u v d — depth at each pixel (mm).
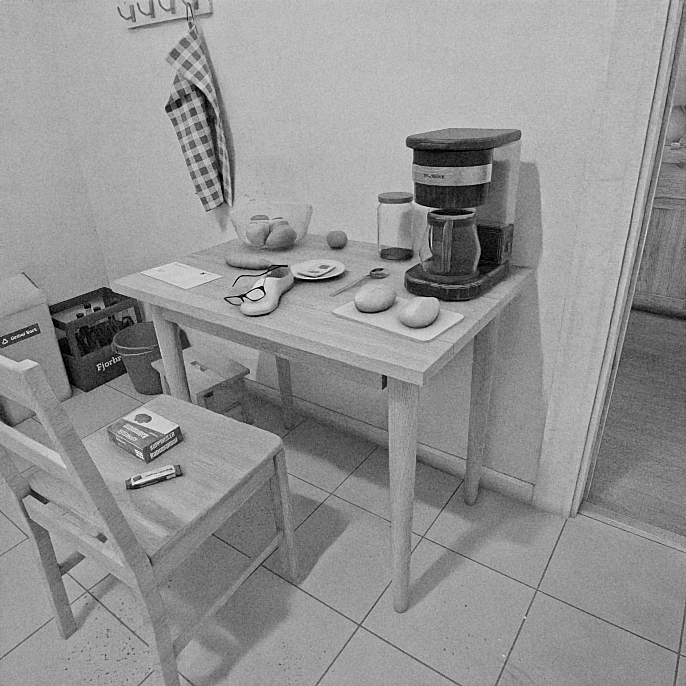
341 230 1595
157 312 1346
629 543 1418
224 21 1540
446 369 1571
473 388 1395
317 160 1545
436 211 1151
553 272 1268
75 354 2189
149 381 2191
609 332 1244
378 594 1316
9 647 1208
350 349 926
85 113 2128
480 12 1131
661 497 1567
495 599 1286
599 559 1377
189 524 957
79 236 2370
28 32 1994
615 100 1039
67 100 2167
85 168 2286
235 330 1182
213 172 1737
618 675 1098
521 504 1574
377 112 1372
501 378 1471
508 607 1264
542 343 1357
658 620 1207
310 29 1387
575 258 1205
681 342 2466
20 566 1428
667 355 2358
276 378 2070
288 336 1000
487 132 1055
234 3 1494
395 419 993
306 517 1566
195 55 1530
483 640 1191
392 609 1275
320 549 1454
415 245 1465
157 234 2159
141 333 2329
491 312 1068
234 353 2169
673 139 2582
